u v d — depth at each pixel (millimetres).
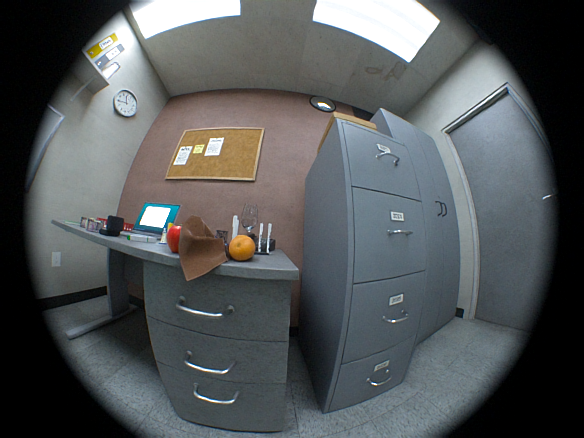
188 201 915
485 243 506
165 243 392
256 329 242
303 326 721
